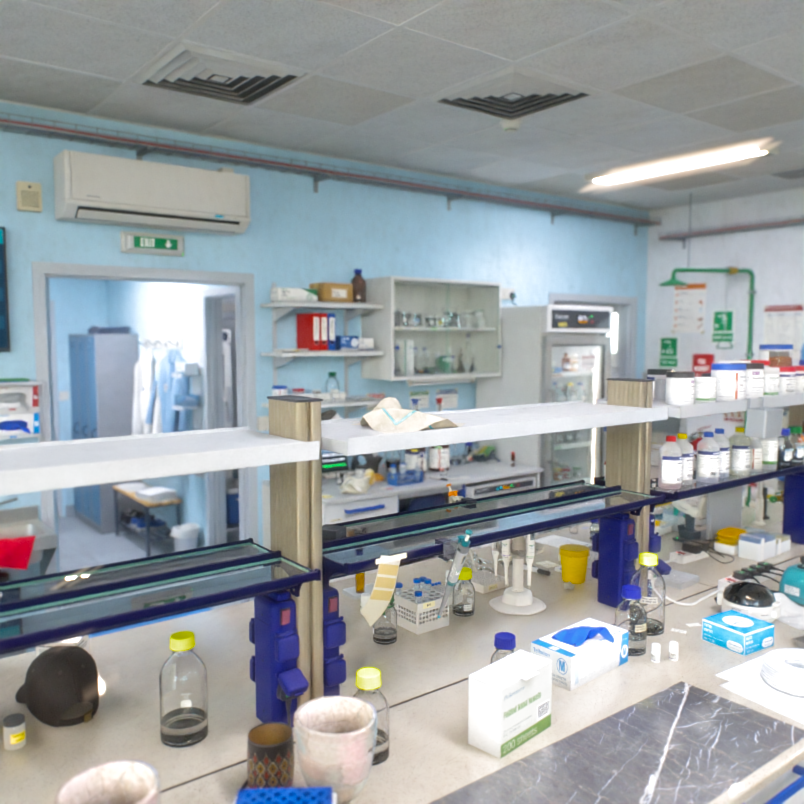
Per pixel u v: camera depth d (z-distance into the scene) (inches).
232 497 241.01
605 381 213.47
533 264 233.88
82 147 152.38
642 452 94.46
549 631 88.31
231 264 173.47
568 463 225.91
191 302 231.23
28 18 105.95
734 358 245.22
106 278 158.26
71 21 106.96
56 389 289.45
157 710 69.65
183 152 161.60
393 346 186.43
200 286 225.21
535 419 80.06
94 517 273.95
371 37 112.66
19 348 147.82
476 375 204.05
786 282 230.86
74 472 49.87
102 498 267.11
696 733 65.49
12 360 147.21
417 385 209.09
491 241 222.47
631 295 264.85
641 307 268.82
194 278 167.95
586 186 224.01
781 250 231.57
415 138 169.95
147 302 262.00
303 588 65.62
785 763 61.13
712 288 250.02
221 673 77.31
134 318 273.60
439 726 66.77
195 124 158.76
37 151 147.45
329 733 57.15
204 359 224.61
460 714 68.89
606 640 77.22
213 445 60.89
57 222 150.48
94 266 154.92
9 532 145.17
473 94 138.62
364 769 53.04
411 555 67.90
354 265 193.88
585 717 68.34
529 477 199.16
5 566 133.94
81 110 148.95
